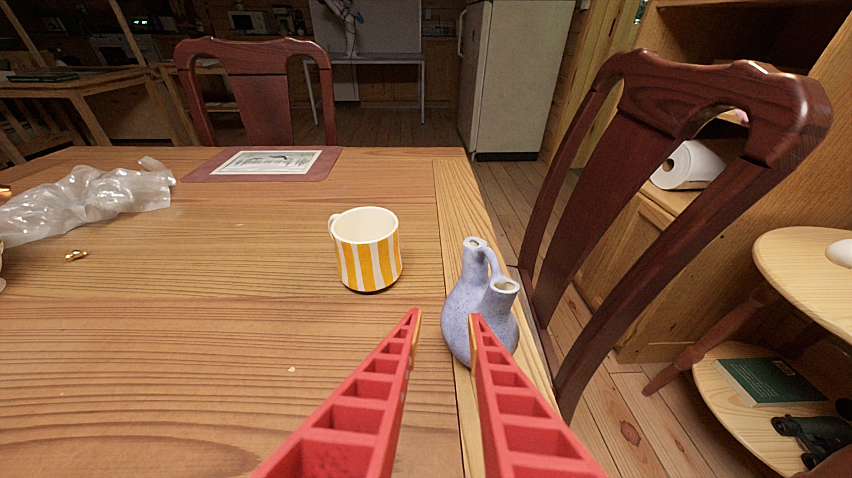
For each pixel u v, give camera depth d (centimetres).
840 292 55.8
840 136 63.8
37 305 37.7
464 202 59.9
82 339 33.7
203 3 411.4
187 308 37.4
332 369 30.9
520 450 7.0
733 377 79.9
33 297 38.8
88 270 43.0
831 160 67.0
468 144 268.2
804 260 63.3
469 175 70.6
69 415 27.3
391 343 10.2
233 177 67.7
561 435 6.7
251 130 91.9
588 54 214.0
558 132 246.2
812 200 73.0
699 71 37.9
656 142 43.5
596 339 47.4
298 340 33.7
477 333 11.1
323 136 333.8
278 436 25.9
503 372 8.9
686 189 97.8
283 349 32.8
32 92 196.7
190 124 292.5
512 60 226.1
